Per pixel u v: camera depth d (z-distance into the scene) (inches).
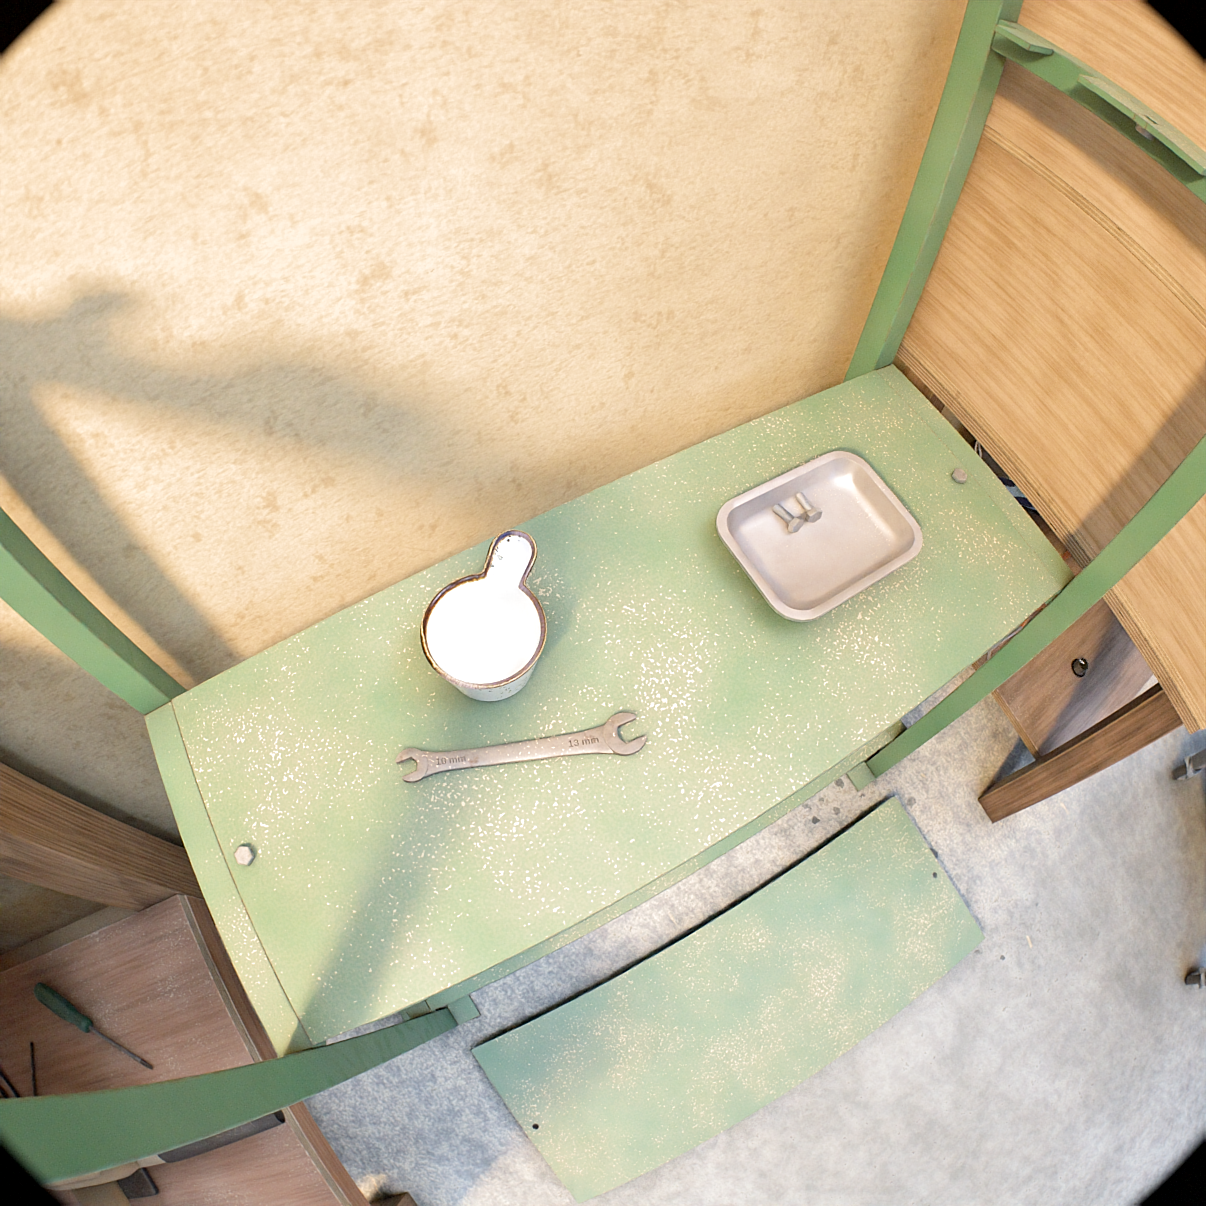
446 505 24.06
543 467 25.26
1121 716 27.01
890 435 24.94
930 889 36.85
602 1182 29.08
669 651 20.87
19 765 20.59
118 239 10.58
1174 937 34.95
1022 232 20.94
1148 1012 32.58
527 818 18.60
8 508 13.39
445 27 10.68
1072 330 21.24
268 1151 22.91
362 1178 29.03
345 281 14.94
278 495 19.28
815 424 24.96
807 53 14.86
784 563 22.21
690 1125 30.79
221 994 26.50
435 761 19.01
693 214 18.66
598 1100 31.47
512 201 15.49
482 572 19.57
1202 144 11.99
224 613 21.84
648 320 21.67
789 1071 32.19
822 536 22.72
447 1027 31.30
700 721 19.96
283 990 16.13
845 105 17.09
